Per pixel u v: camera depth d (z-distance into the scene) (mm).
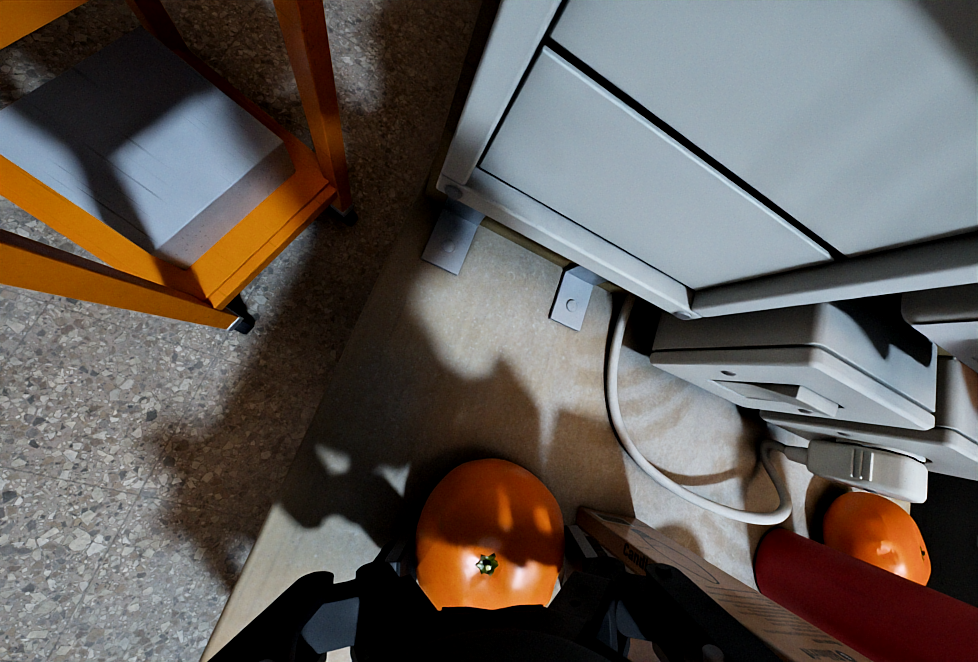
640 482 222
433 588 138
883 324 144
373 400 172
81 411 681
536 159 113
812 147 79
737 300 140
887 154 75
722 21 63
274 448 786
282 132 677
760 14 60
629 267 151
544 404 205
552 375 209
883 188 83
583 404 214
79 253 706
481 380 193
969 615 170
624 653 111
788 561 232
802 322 136
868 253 103
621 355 228
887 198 85
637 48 72
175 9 813
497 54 75
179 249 538
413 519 172
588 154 104
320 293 855
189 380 746
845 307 136
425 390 181
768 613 128
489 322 198
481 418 190
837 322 133
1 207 674
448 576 136
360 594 113
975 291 99
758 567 245
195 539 720
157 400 723
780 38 63
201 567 718
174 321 748
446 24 1061
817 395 157
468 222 197
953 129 67
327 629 111
